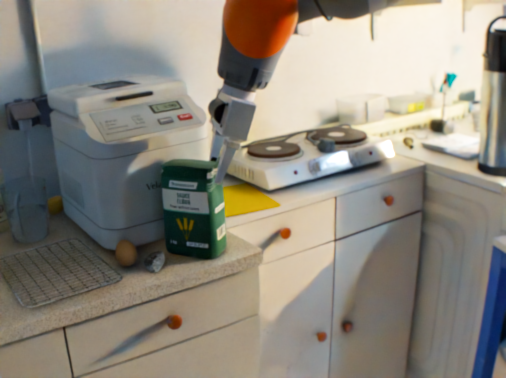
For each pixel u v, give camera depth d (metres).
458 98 2.131
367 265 1.571
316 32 1.767
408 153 1.667
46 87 1.467
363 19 1.829
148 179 1.155
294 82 1.785
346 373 1.671
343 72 1.854
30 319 0.985
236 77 0.999
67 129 1.234
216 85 1.677
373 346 1.689
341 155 1.520
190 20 1.587
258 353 1.235
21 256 1.240
